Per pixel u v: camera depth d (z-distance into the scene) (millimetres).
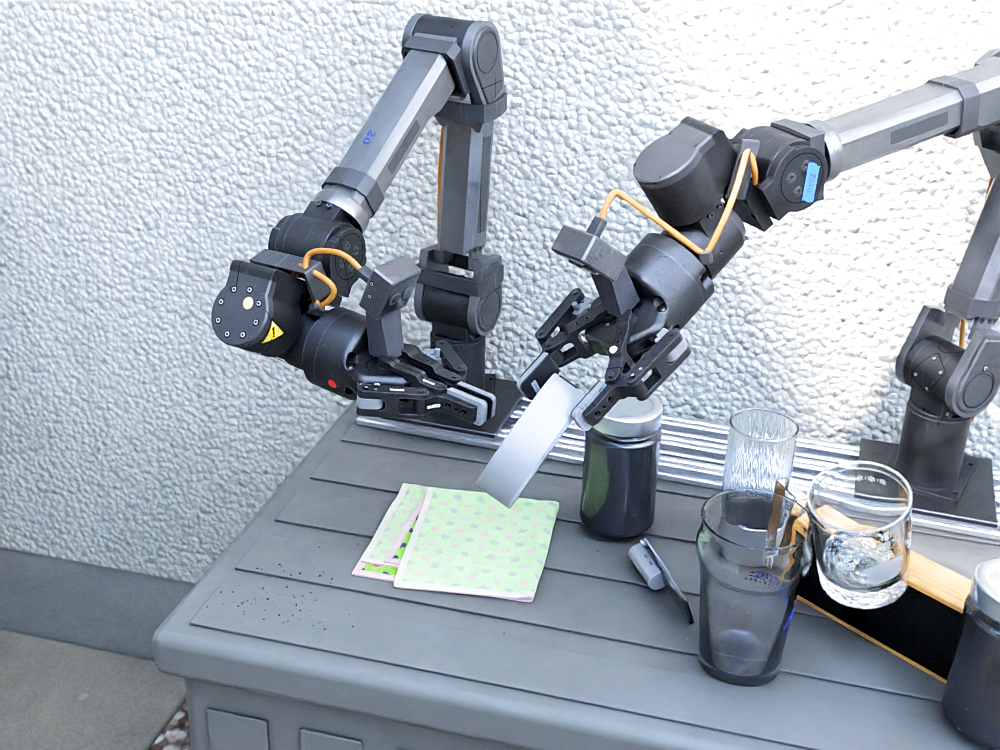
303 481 1297
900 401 1392
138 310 1618
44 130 1540
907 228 1308
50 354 1689
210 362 1623
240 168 1489
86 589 1867
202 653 1052
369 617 1082
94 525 1802
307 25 1390
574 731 978
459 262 1385
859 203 1310
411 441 1376
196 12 1419
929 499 1241
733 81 1291
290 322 1047
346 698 1028
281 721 1091
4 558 1885
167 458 1712
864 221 1317
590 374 1481
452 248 1323
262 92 1439
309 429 1627
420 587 1120
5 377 1727
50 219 1594
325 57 1400
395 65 1382
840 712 987
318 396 1601
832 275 1351
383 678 1016
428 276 1338
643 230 1386
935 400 1215
